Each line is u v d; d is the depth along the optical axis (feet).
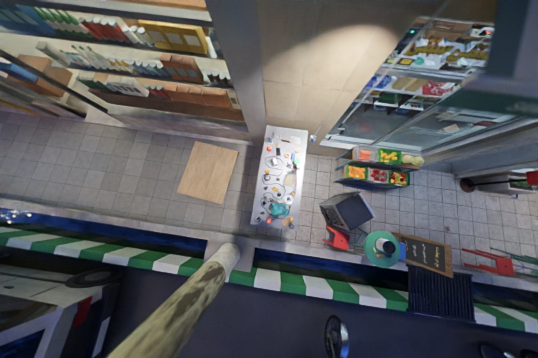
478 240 9.522
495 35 1.860
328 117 6.151
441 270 7.024
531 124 4.935
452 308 8.414
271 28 3.319
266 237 9.555
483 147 6.267
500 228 9.651
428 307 8.462
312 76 4.364
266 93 5.320
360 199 7.266
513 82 1.891
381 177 8.773
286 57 3.919
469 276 8.713
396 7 2.704
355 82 4.350
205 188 9.712
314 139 7.972
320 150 9.650
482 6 2.541
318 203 9.935
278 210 5.901
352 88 4.571
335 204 7.231
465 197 10.007
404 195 10.028
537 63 1.860
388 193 10.050
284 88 4.970
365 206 7.207
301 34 3.349
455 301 8.476
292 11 2.977
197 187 9.723
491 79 1.897
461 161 9.911
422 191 10.077
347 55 3.645
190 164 9.997
